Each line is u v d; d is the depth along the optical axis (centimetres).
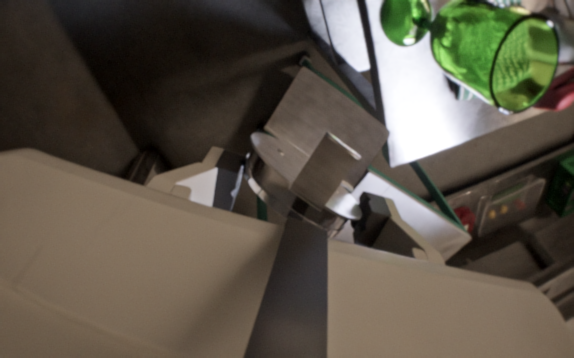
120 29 100.5
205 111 129.1
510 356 5.1
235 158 10.8
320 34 94.1
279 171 8.8
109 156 137.5
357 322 5.2
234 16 104.4
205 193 10.0
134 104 122.2
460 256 190.6
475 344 5.2
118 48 105.2
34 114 115.8
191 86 120.8
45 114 117.1
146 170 125.2
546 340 5.6
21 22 88.1
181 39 107.4
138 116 126.2
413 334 5.2
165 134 134.0
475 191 152.2
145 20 100.2
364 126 13.5
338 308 5.3
